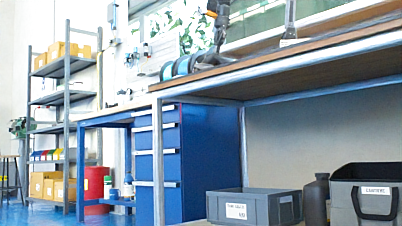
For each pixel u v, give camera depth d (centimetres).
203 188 233.7
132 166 363.8
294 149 216.6
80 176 322.9
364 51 120.4
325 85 199.6
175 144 228.4
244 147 242.7
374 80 184.2
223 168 247.5
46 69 454.0
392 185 137.6
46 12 558.6
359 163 166.9
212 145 243.1
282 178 221.5
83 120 323.3
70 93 416.4
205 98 222.7
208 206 201.2
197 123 236.4
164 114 238.3
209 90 202.8
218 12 178.5
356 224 143.9
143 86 344.3
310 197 174.2
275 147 226.4
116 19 394.4
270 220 173.5
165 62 293.1
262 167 232.7
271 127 229.4
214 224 198.0
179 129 226.5
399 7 176.5
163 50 324.8
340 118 197.2
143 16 380.5
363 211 142.5
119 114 279.8
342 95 197.1
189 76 176.5
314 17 185.5
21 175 511.7
